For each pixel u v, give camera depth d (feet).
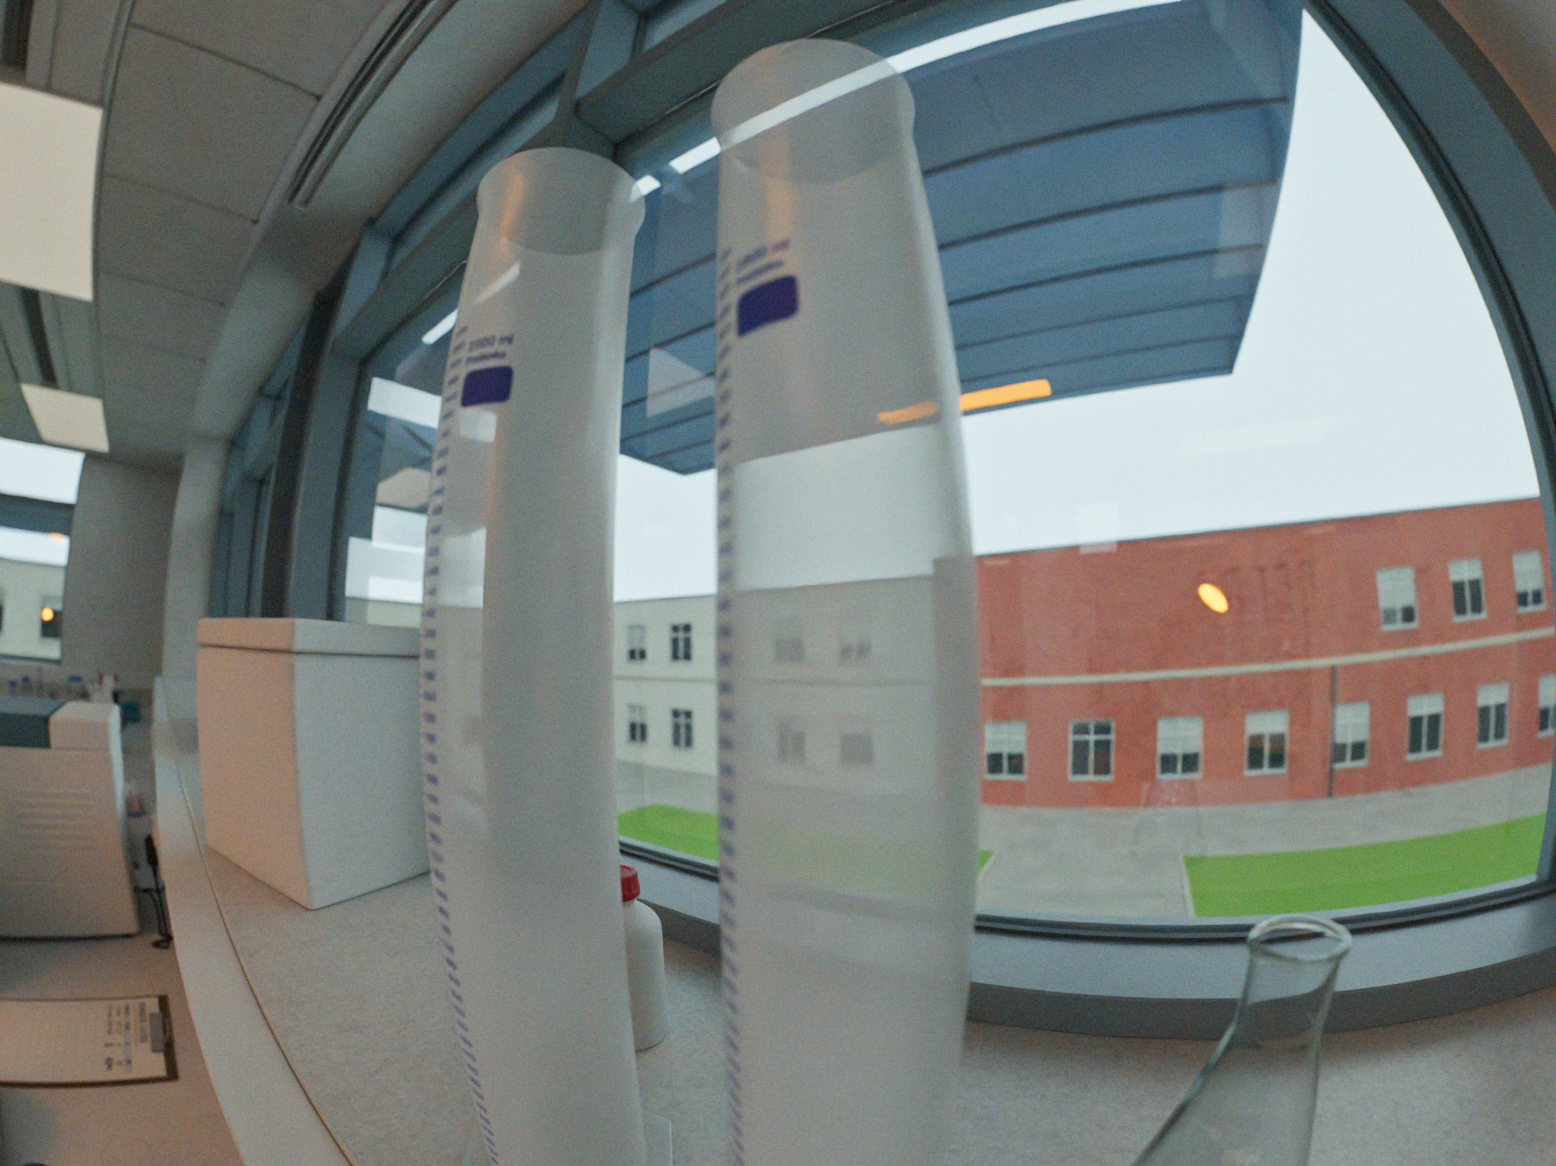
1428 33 0.440
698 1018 1.204
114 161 2.418
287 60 2.411
